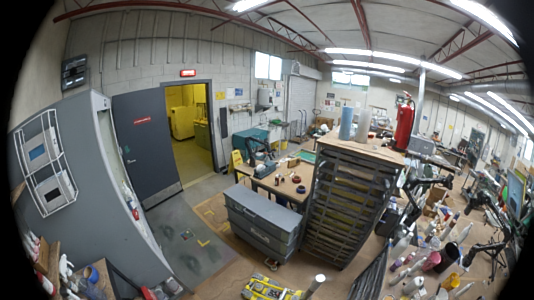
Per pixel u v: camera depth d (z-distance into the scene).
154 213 2.084
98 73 1.005
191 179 3.195
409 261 0.622
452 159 3.625
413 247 0.746
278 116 4.962
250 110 3.859
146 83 1.751
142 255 0.634
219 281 1.294
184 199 2.558
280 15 2.247
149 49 1.558
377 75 4.265
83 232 0.298
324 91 6.709
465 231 0.495
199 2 1.466
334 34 2.846
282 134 5.453
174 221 2.030
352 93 5.956
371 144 1.155
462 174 3.167
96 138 0.385
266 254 1.628
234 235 1.938
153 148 2.083
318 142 1.163
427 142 2.607
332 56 5.200
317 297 1.142
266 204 1.551
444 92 2.744
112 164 1.172
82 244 0.270
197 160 4.082
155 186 2.209
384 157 0.908
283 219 1.362
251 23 2.079
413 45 1.912
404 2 0.818
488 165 1.996
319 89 6.821
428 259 0.523
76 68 0.605
